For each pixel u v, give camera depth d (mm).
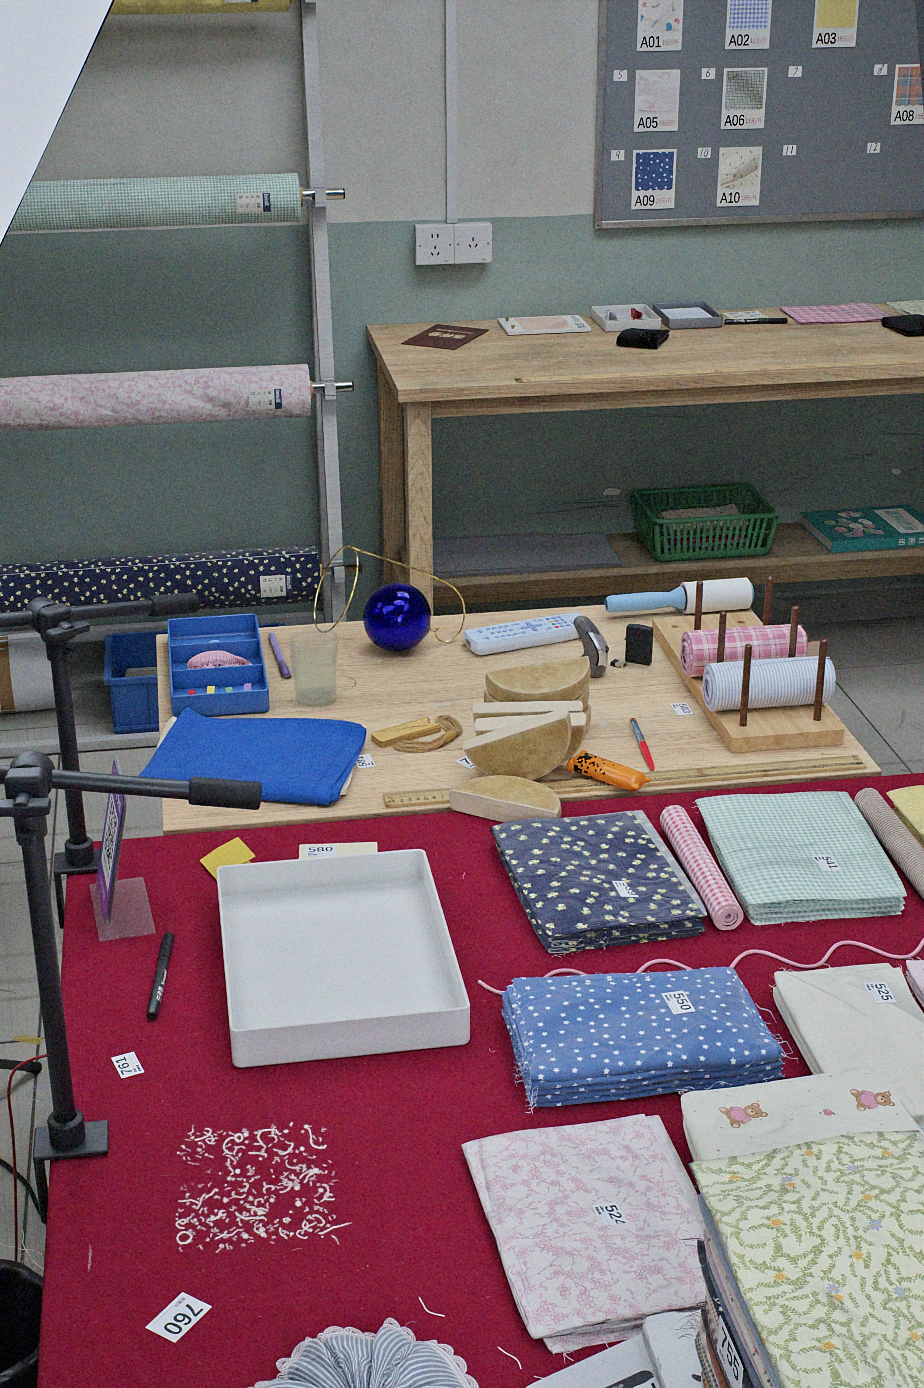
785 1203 1165
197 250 4033
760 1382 1116
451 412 3749
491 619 2749
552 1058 1691
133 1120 1674
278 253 4065
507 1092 1709
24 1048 3047
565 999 1776
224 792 1520
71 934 1958
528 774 2257
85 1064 1750
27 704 4164
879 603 4684
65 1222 1551
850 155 4174
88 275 4017
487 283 4171
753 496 4395
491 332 4094
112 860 1933
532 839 2083
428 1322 1445
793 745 2356
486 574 4171
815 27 4038
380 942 1935
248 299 4097
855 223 4255
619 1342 1426
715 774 2283
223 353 4138
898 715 4188
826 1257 1129
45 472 4185
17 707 4168
